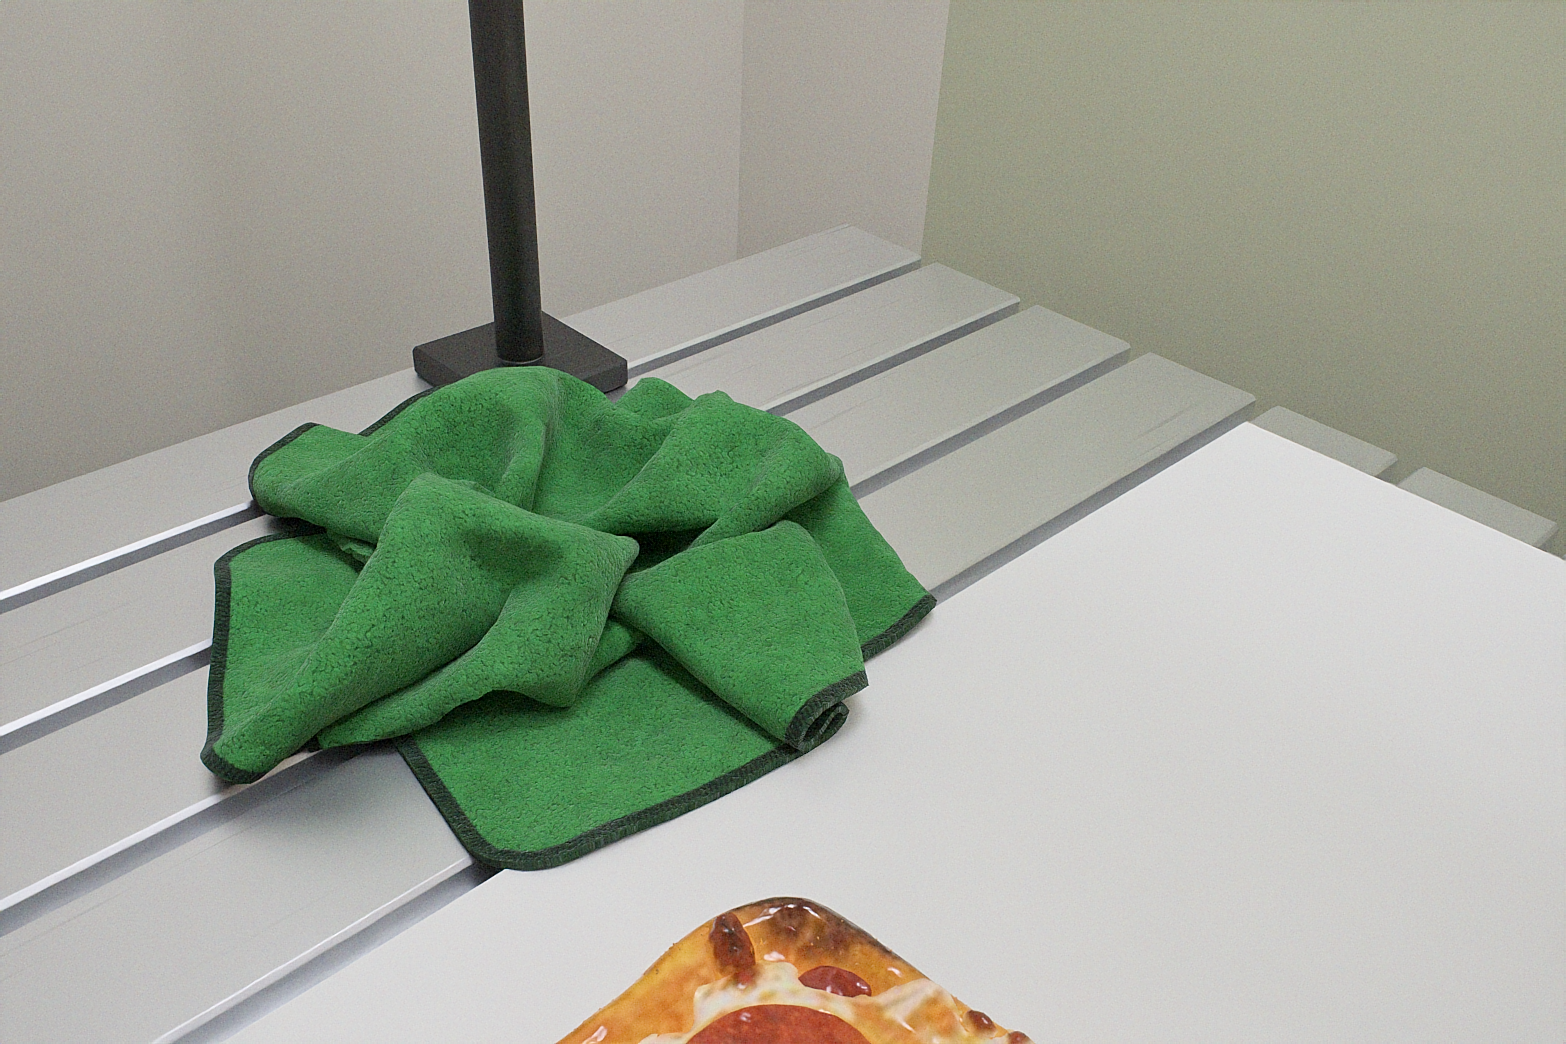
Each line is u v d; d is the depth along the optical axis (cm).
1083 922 34.2
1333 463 52.9
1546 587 46.9
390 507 42.8
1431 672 42.9
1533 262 60.0
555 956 32.6
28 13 59.8
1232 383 72.5
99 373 68.8
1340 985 33.1
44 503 47.1
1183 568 46.7
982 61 76.3
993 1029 29.3
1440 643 44.1
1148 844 36.4
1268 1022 32.1
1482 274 61.7
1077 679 41.7
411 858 35.2
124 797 36.4
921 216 83.4
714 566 41.2
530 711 39.3
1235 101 66.9
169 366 71.1
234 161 68.9
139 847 35.5
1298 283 68.0
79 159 63.8
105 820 35.7
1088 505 51.2
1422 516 50.2
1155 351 75.1
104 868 35.0
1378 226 64.2
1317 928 34.4
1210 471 52.0
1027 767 38.5
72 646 41.2
